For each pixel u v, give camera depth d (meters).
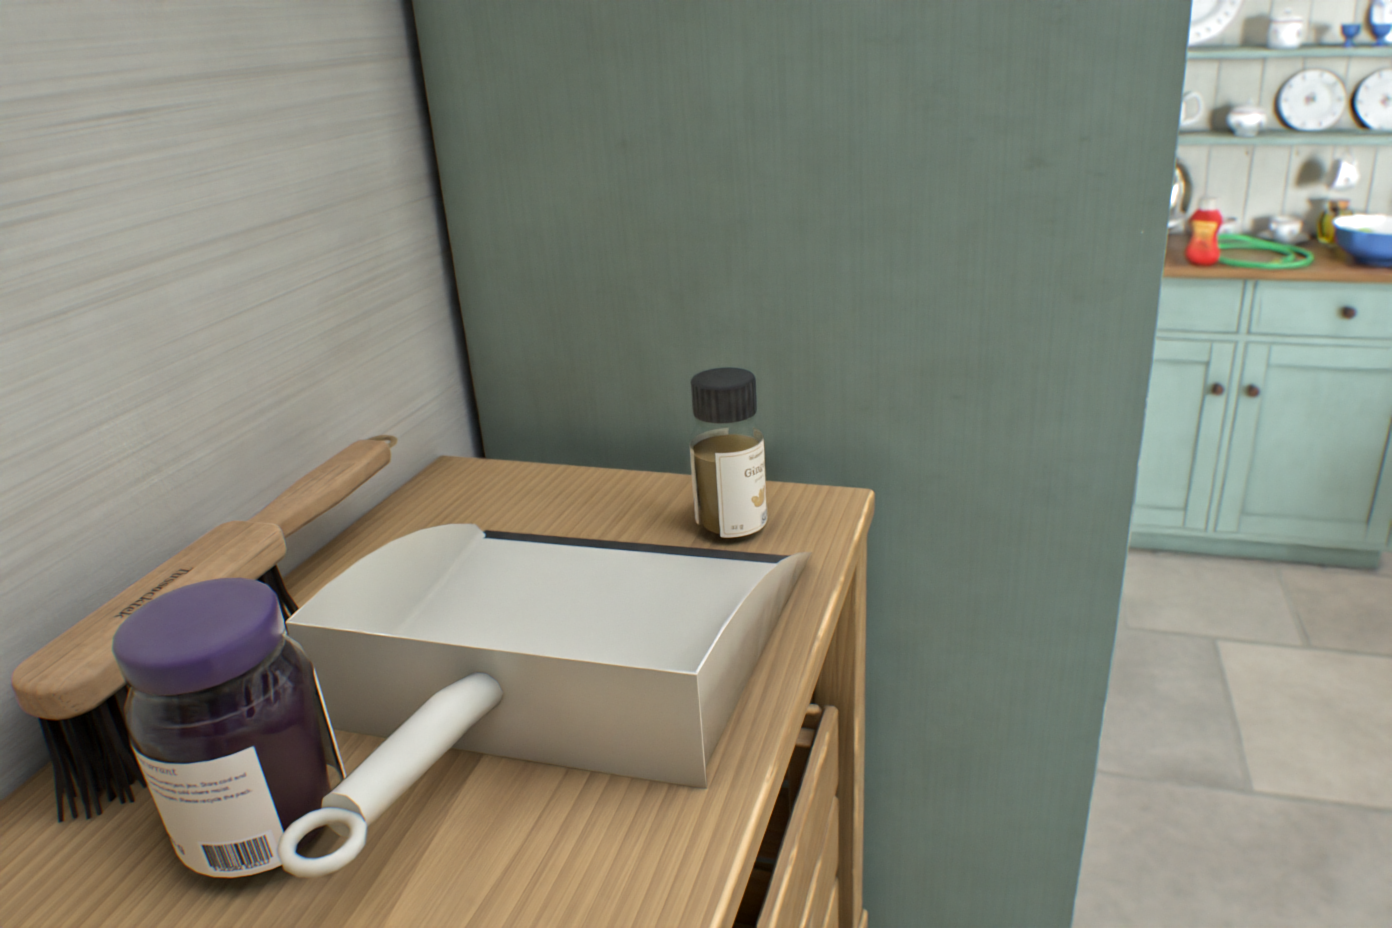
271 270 0.592
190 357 0.537
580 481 0.717
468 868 0.390
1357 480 2.752
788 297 0.687
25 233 0.438
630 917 0.364
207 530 0.558
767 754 0.440
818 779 0.642
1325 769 2.149
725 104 0.645
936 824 0.841
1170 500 2.951
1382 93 2.680
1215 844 1.986
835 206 0.651
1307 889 1.862
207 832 0.367
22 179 0.434
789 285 0.683
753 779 0.426
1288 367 2.689
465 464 0.759
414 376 0.744
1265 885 1.881
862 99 0.617
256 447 0.591
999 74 0.587
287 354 0.611
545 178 0.706
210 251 0.545
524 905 0.372
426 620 0.558
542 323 0.757
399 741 0.368
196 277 0.537
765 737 0.451
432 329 0.762
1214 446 2.835
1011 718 0.773
